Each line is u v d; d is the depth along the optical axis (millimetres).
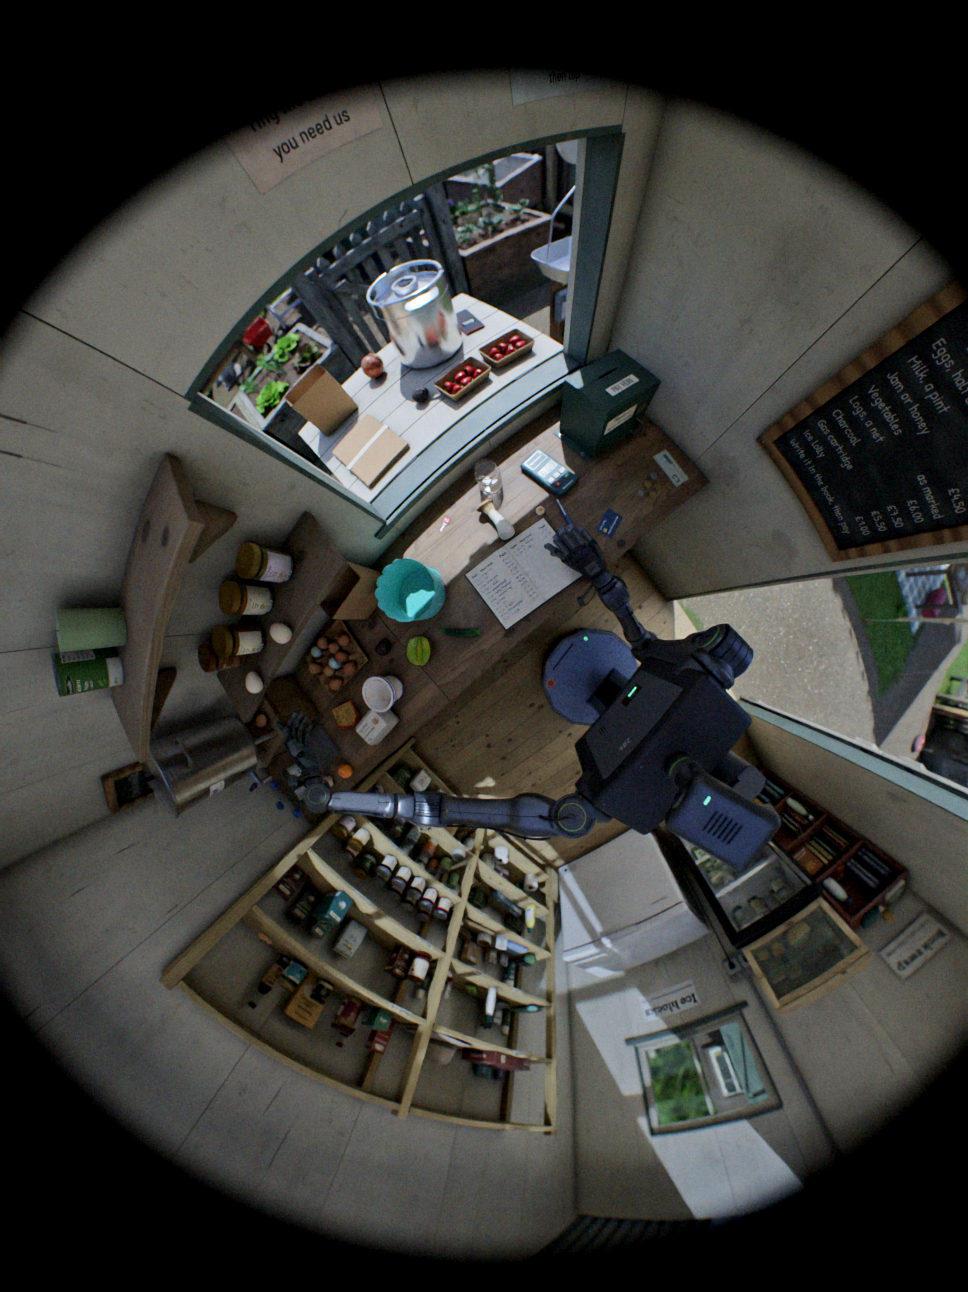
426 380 576
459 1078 466
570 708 1450
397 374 577
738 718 411
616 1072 567
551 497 704
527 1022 882
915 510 161
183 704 486
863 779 587
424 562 781
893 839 448
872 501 233
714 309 212
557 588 738
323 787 570
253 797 912
